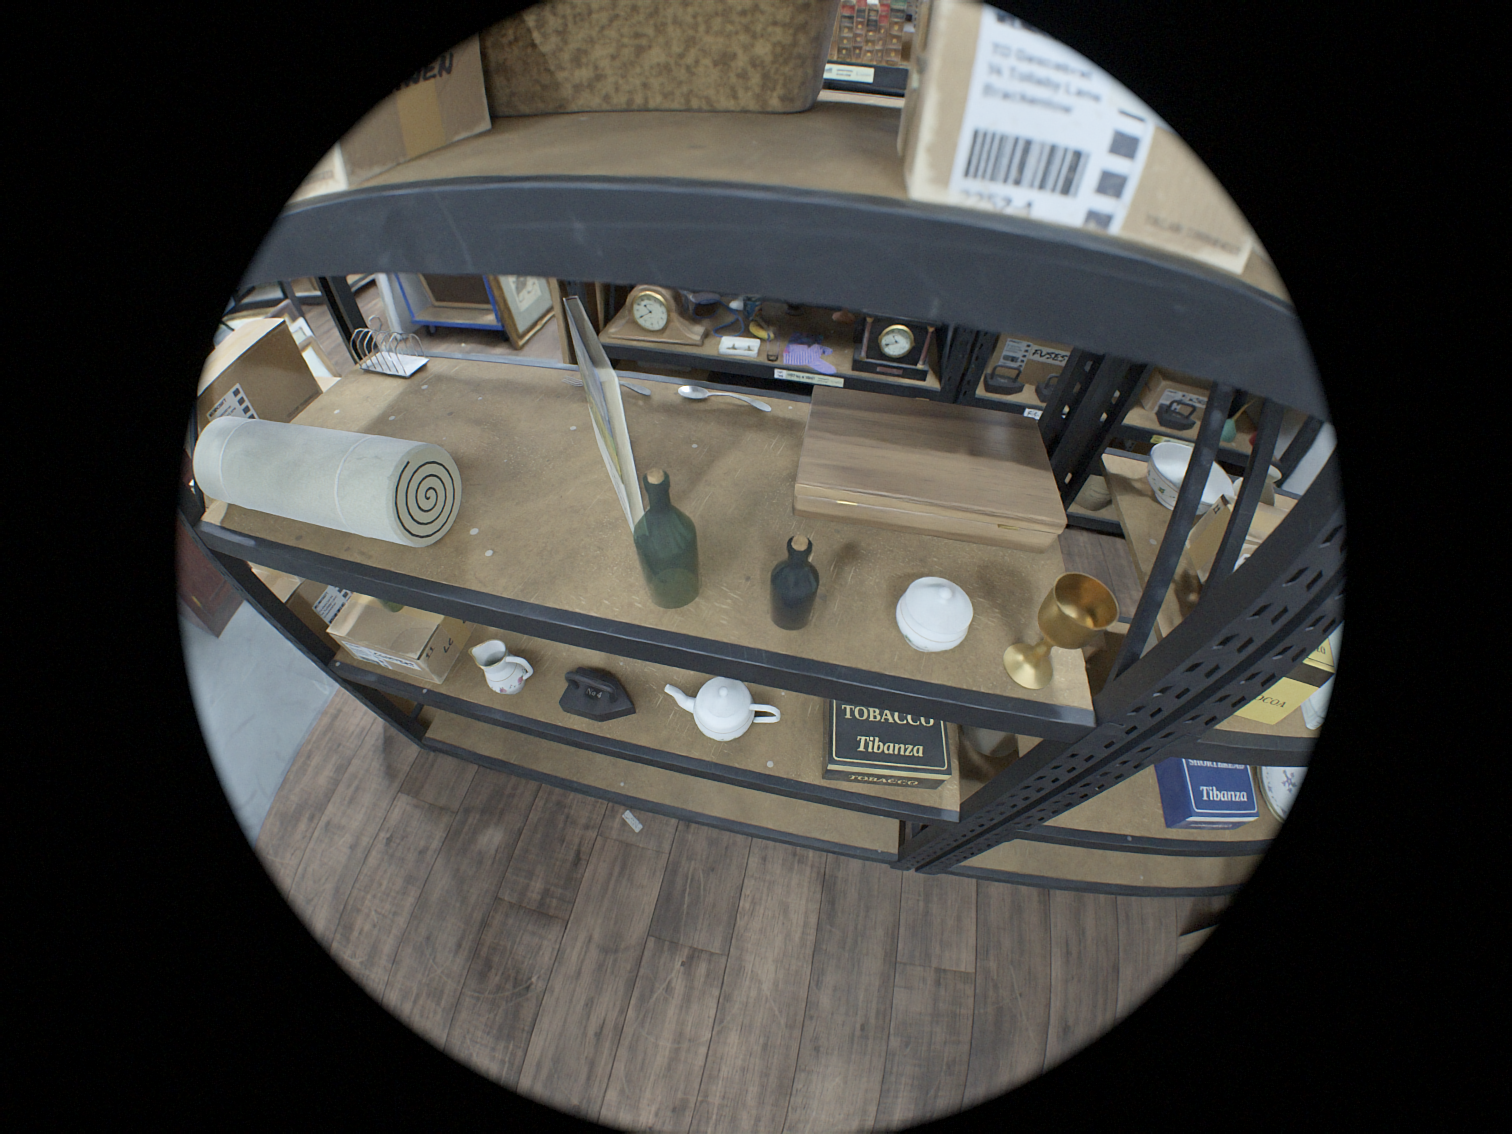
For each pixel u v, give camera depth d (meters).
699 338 2.081
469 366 1.059
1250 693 0.478
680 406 0.977
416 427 0.919
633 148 0.328
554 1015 1.156
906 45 1.394
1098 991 1.190
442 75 0.338
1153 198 0.234
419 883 1.332
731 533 0.772
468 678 1.131
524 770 1.476
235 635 1.798
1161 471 0.880
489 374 1.038
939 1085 1.066
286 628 0.999
